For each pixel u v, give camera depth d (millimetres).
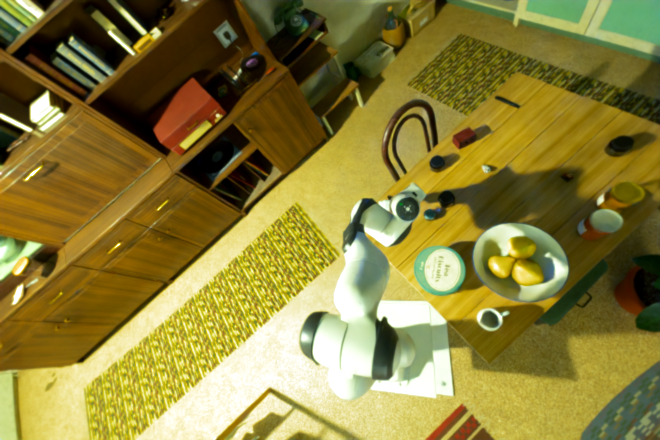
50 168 1512
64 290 1838
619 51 1905
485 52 2270
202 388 1947
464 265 939
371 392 1596
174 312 2286
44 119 1418
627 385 1276
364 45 2610
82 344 2228
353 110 2511
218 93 1899
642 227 1485
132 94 1767
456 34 2458
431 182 1180
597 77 1884
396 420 1506
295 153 2286
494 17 2388
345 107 2559
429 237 1093
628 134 1001
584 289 1135
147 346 2237
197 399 1928
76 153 1536
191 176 1937
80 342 2203
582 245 915
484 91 2129
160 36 1439
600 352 1348
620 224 814
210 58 1896
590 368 1338
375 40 2649
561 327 1431
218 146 2184
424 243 1089
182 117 1678
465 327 932
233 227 2438
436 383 1501
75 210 1716
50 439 2198
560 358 1386
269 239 2253
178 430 1887
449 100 2204
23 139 1442
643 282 1213
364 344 544
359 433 1539
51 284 1762
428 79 2358
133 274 2085
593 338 1376
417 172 1221
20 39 1179
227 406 1840
